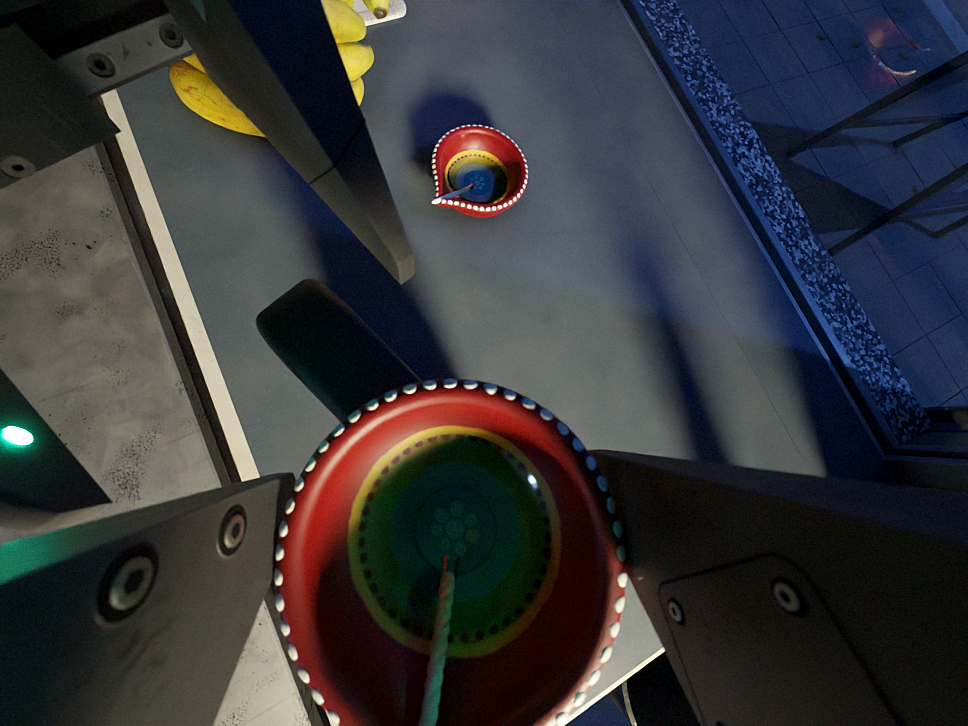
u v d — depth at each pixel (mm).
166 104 269
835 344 336
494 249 291
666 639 64
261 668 219
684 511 57
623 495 77
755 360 311
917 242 1167
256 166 272
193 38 86
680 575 59
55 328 236
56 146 91
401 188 288
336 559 86
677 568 59
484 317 278
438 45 321
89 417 230
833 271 386
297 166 92
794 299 338
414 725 75
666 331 302
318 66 65
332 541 86
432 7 329
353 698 70
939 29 1427
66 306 240
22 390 227
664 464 67
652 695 420
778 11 1279
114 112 262
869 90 1278
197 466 234
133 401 236
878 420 327
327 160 71
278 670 220
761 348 315
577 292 295
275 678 219
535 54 338
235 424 235
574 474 79
